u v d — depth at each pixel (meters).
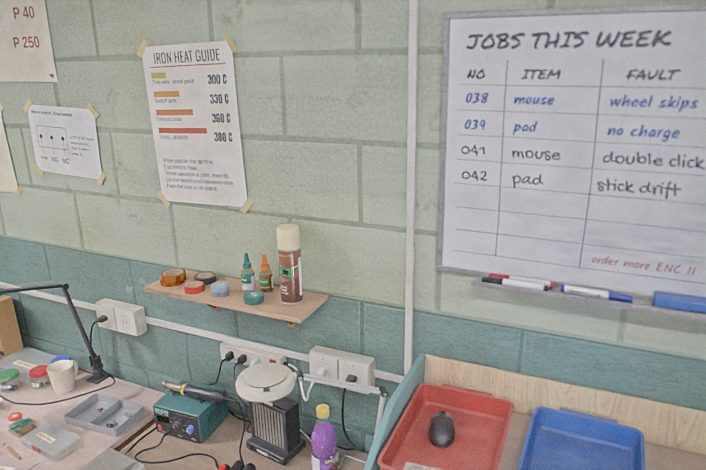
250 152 1.405
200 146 1.460
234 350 1.588
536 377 1.243
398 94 1.199
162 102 1.471
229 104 1.383
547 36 1.033
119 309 1.731
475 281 1.179
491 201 1.170
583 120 1.050
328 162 1.319
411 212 1.256
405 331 1.355
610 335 1.159
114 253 1.731
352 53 1.216
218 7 1.321
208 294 1.443
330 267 1.404
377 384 1.450
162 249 1.637
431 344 1.346
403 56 1.170
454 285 1.275
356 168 1.293
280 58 1.293
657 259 1.066
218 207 1.503
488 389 1.300
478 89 1.114
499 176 1.148
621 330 1.147
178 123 1.467
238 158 1.419
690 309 1.022
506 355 1.271
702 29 0.929
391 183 1.266
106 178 1.651
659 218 1.043
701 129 0.973
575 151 1.072
